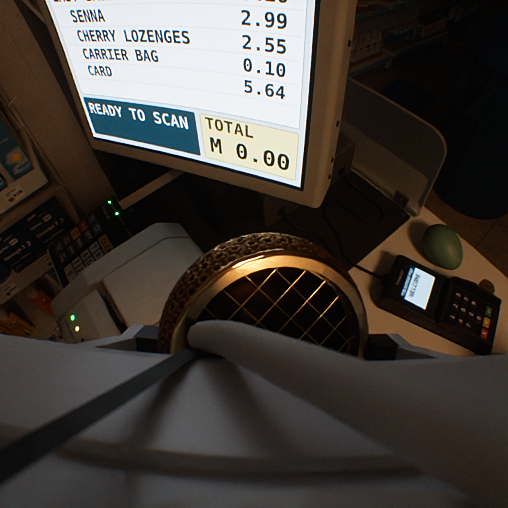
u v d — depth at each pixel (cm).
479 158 140.3
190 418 5.2
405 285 45.5
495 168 137.8
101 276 36.3
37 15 43.8
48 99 82.4
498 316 45.4
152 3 23.2
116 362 7.0
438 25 255.3
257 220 56.9
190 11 22.7
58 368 6.4
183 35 24.6
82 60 30.5
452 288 45.3
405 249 53.0
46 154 95.3
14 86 75.8
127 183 64.3
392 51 245.4
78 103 36.0
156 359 7.3
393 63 255.7
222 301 13.9
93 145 40.9
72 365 6.6
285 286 14.2
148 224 58.3
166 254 37.1
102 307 35.2
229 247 10.5
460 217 171.3
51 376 6.0
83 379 6.1
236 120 29.2
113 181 93.8
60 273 51.6
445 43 285.2
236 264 9.8
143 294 34.6
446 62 263.8
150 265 36.5
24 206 98.1
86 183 112.9
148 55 27.3
